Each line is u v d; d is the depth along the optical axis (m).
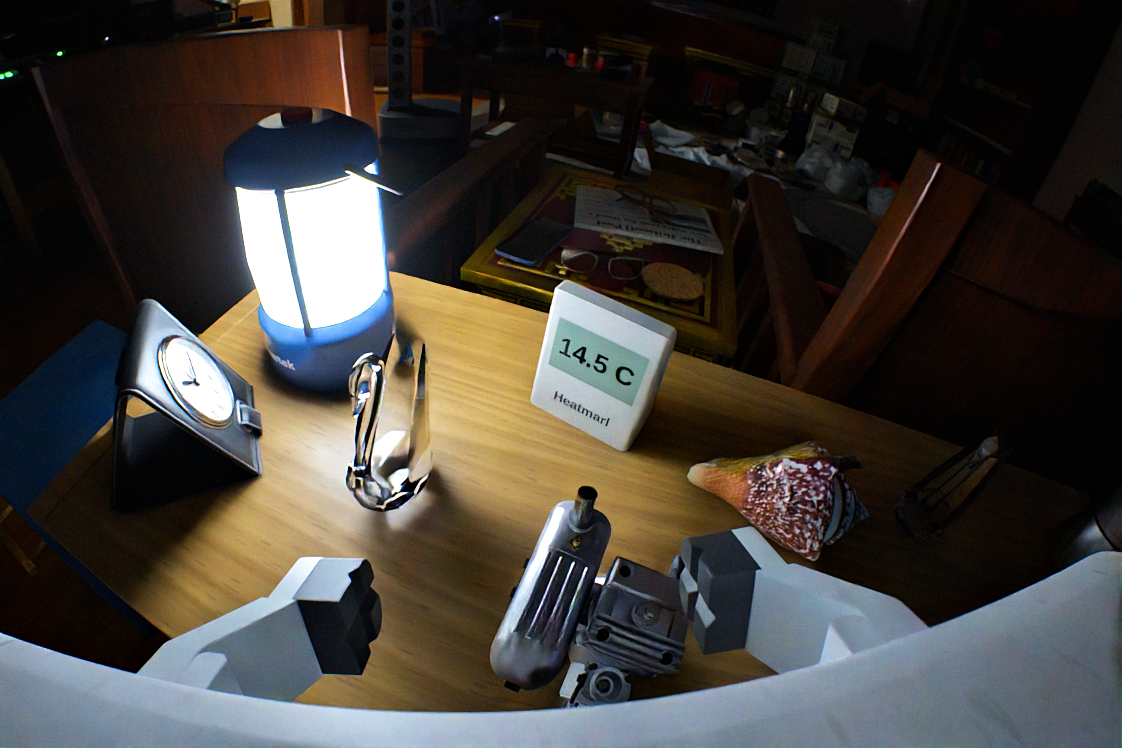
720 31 4.800
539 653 0.146
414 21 2.132
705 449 0.308
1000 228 0.267
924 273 0.313
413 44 3.376
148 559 0.204
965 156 2.656
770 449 0.314
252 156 0.202
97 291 1.370
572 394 0.300
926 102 2.987
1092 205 1.453
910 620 0.051
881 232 0.334
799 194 2.812
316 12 3.107
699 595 0.083
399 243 0.554
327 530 0.238
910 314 0.363
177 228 0.621
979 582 0.239
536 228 0.787
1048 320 0.289
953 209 0.270
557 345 0.289
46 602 0.646
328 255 0.246
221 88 0.403
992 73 2.488
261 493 0.247
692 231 0.862
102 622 0.660
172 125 0.476
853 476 0.302
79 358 0.633
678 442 0.310
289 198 0.218
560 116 2.553
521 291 0.696
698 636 0.080
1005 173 2.093
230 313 0.356
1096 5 1.243
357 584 0.084
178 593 0.196
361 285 0.276
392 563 0.231
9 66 0.975
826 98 3.151
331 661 0.076
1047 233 0.250
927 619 0.222
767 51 4.759
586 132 2.697
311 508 0.246
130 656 0.634
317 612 0.074
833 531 0.230
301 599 0.073
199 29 1.750
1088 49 1.406
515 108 2.602
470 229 0.982
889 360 0.403
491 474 0.278
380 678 0.188
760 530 0.250
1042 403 0.354
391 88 2.128
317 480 0.259
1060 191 1.848
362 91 0.389
